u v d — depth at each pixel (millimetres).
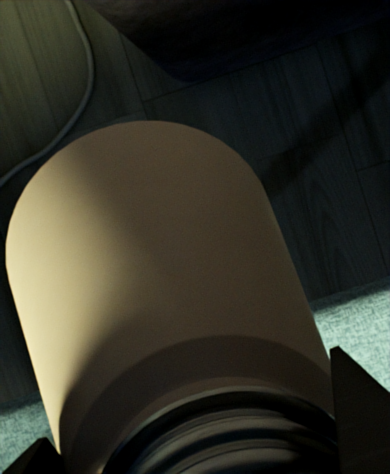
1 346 1336
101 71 1286
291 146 1275
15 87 1298
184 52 1082
